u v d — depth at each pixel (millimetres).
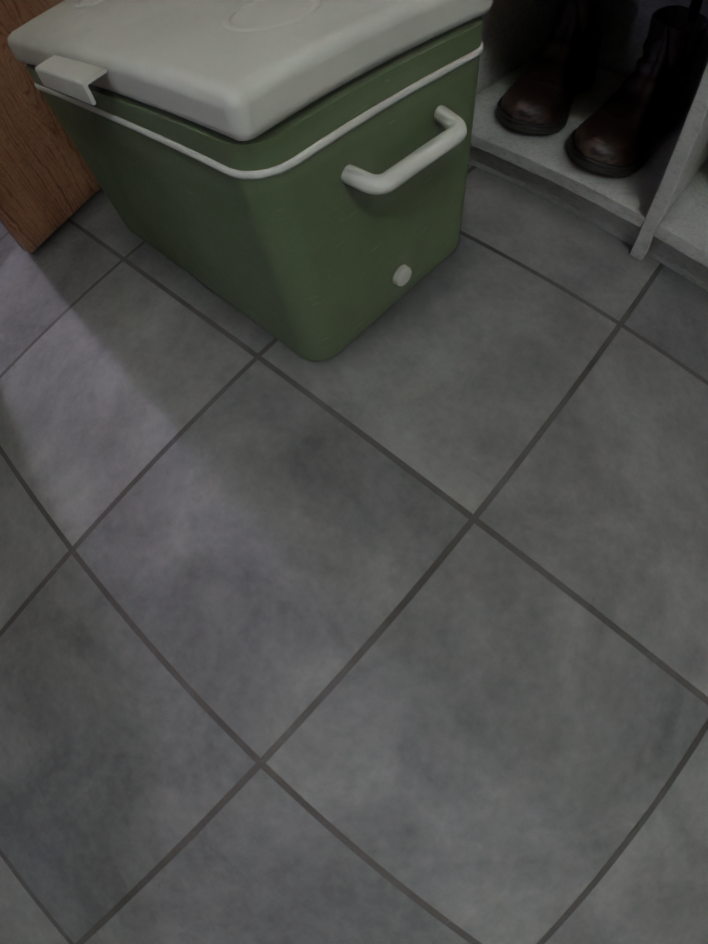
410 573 518
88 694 499
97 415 631
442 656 484
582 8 559
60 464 610
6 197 667
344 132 366
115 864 428
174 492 578
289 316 539
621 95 583
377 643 496
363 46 318
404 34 334
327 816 436
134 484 588
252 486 571
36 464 615
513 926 376
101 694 499
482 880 398
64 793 459
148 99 346
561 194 670
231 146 332
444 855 412
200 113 314
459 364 603
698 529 499
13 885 418
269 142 330
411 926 387
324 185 400
